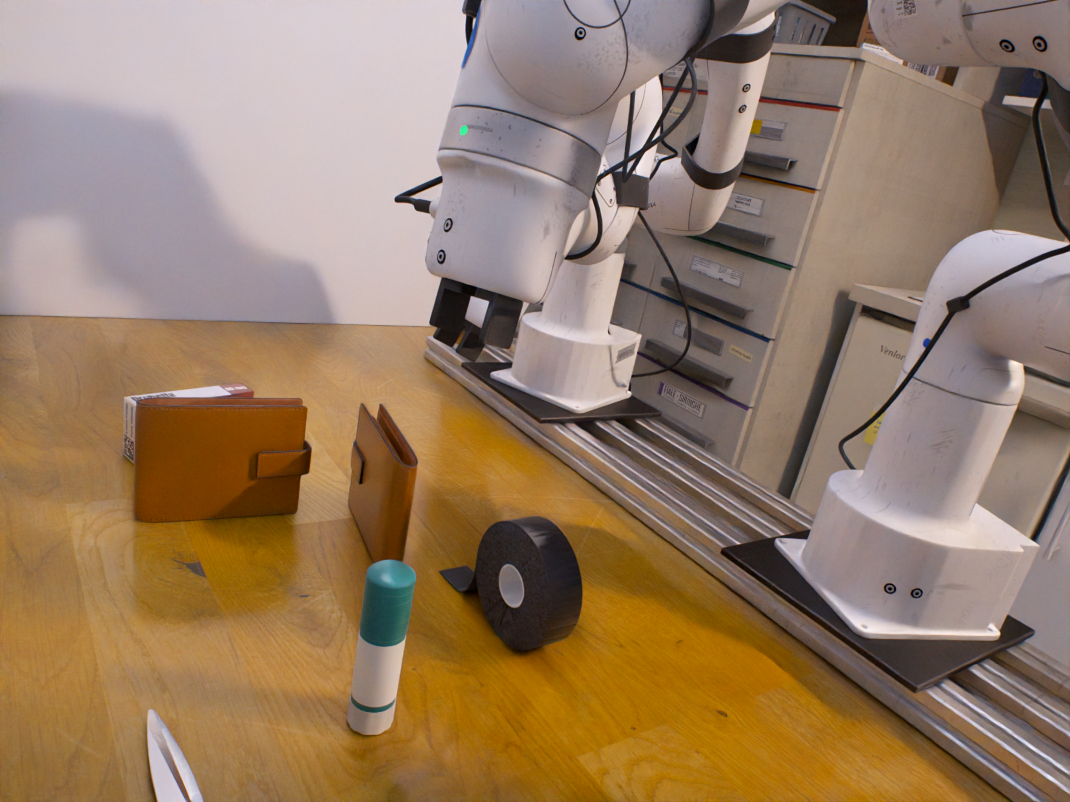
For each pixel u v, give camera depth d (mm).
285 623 489
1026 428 1578
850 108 1676
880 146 1781
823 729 498
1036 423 1562
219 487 575
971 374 518
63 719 385
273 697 429
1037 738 512
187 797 350
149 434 537
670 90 2078
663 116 557
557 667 503
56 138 855
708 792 428
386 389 919
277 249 1040
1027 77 1842
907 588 546
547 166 346
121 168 902
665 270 2124
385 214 1105
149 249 953
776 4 336
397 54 1026
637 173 607
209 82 918
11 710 383
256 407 566
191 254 982
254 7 912
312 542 582
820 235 1786
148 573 507
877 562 551
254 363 911
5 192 848
